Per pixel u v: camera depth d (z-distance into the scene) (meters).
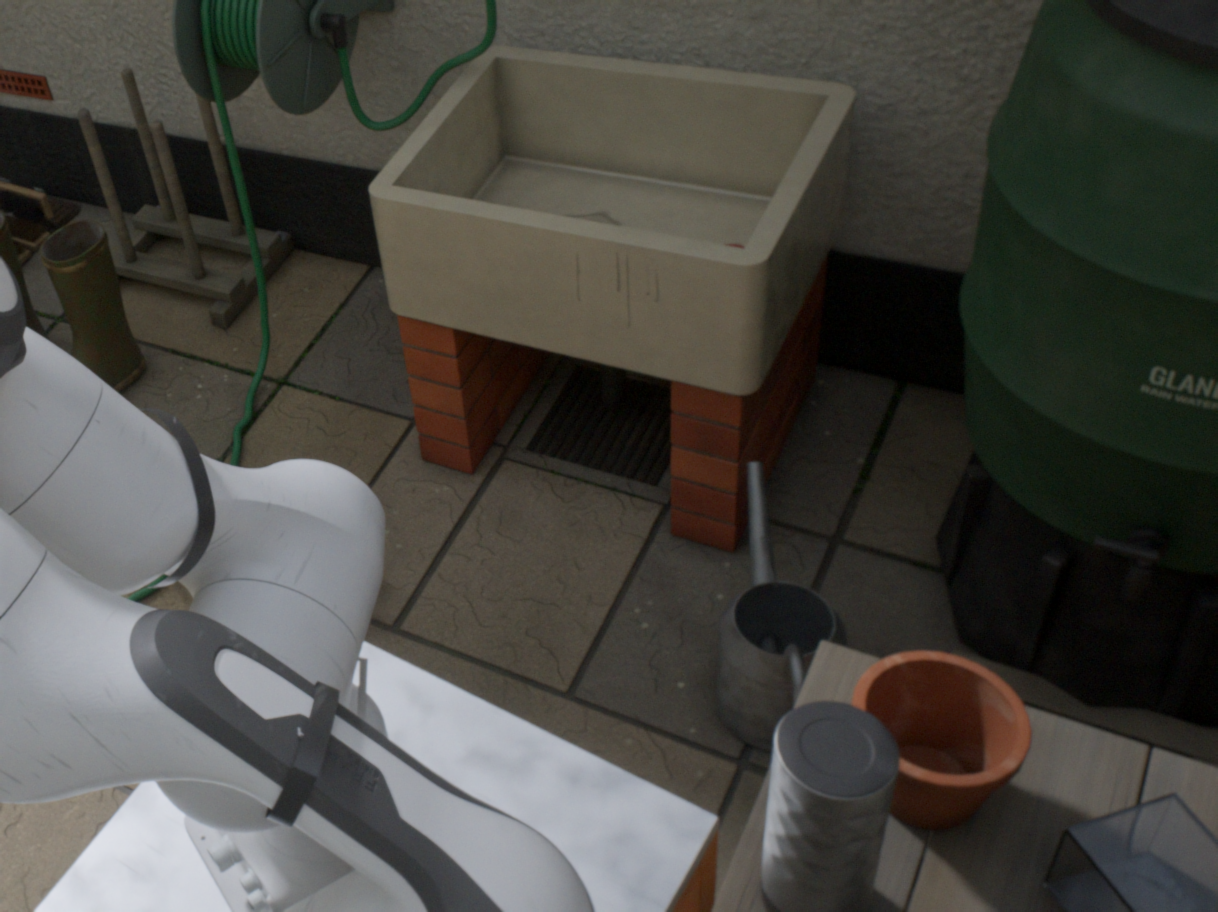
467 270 2.108
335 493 0.874
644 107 2.227
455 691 1.181
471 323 2.183
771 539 2.215
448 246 2.096
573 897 0.600
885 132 2.111
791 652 1.773
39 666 0.586
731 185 2.232
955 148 2.064
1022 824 0.973
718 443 2.062
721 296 1.863
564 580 2.253
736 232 2.167
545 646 2.169
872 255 2.268
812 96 2.047
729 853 1.861
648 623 2.155
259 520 0.820
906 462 2.263
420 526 2.408
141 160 3.179
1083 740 1.006
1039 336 1.557
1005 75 1.951
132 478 0.771
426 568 2.338
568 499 2.374
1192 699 1.801
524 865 0.597
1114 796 0.972
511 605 2.241
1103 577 1.741
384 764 0.606
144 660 0.587
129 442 0.777
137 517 0.770
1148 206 1.365
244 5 2.292
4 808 2.188
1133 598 1.590
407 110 2.383
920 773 0.922
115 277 2.722
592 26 2.279
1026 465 1.691
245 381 2.798
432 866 0.580
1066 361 1.536
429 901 0.581
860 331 2.365
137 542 0.772
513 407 2.548
